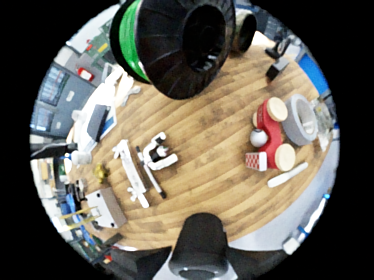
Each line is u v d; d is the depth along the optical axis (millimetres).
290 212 595
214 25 78
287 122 124
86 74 846
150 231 176
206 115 184
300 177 113
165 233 168
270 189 135
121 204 203
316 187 462
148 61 64
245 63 177
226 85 182
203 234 95
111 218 157
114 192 213
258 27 701
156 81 89
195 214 157
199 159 176
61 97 812
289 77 139
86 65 764
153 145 181
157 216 178
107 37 450
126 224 194
